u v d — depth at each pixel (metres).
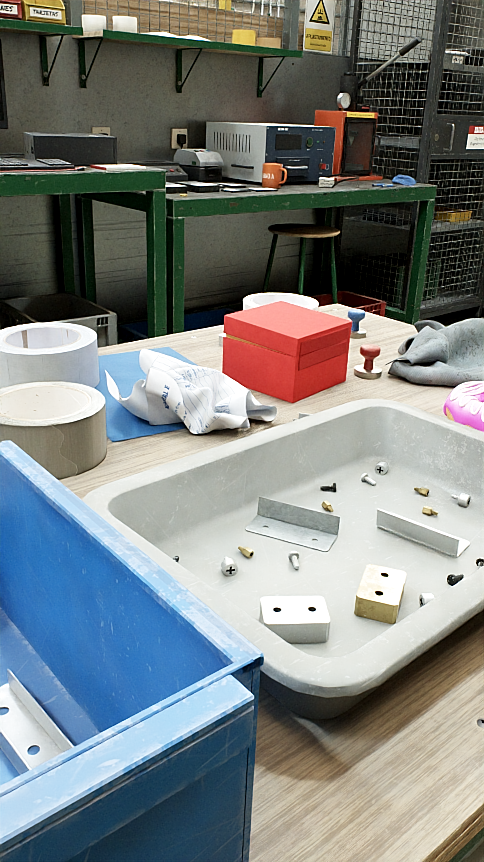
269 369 0.775
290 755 0.350
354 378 0.848
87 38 2.809
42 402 0.657
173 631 0.266
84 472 0.608
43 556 0.354
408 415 0.622
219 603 0.374
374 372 0.846
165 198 2.491
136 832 0.219
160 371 0.670
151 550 0.416
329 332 0.781
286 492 0.578
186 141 3.308
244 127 3.087
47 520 0.339
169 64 3.143
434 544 0.511
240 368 0.802
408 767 0.347
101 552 0.300
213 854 0.250
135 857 0.223
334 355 0.802
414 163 4.368
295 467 0.584
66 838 0.183
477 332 0.909
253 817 0.319
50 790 0.182
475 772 0.345
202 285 3.646
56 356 0.731
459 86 4.200
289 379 0.761
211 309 3.665
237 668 0.224
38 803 0.178
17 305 2.832
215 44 2.985
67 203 2.991
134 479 0.494
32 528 0.358
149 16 3.044
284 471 0.576
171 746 0.197
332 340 0.790
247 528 0.528
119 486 0.484
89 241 3.110
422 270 3.593
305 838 0.311
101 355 0.886
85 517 0.302
